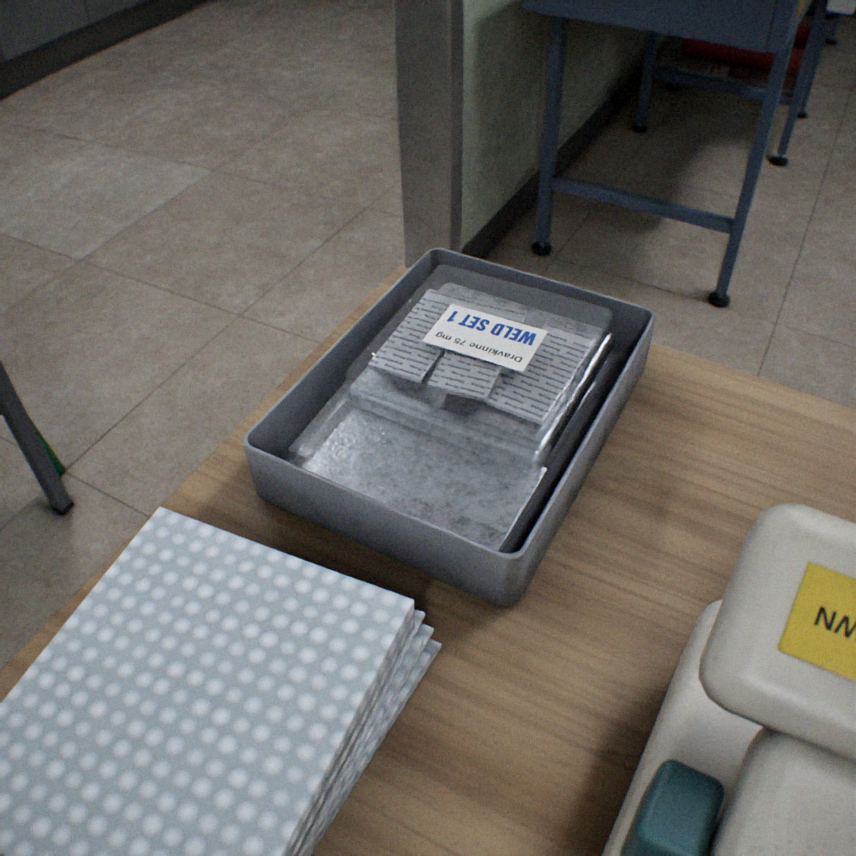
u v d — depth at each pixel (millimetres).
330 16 3723
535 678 401
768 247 2134
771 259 2090
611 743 374
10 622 1346
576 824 347
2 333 1957
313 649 356
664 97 2901
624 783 359
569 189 1955
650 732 377
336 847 343
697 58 2552
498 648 414
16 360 1875
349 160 2561
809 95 2925
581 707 388
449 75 1587
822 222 2229
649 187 2386
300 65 3232
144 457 1628
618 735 377
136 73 3270
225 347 1878
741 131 2681
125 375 1818
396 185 2425
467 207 1909
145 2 3651
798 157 2534
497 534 440
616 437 521
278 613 370
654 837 240
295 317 1953
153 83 3167
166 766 318
